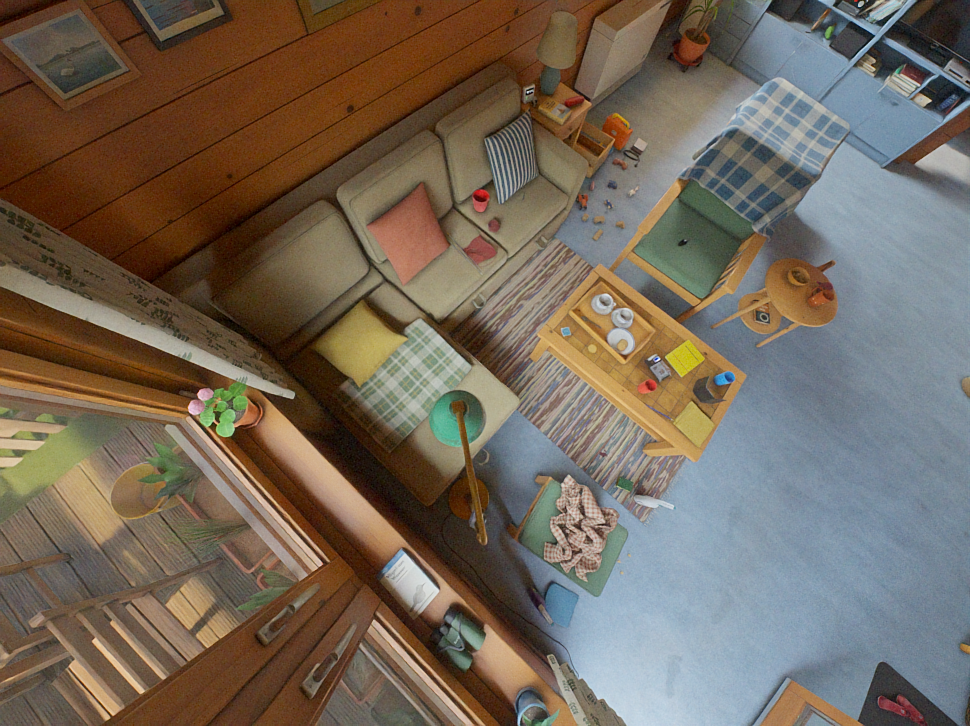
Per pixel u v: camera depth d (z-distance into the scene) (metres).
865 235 3.011
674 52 3.412
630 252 2.287
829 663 1.909
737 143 1.939
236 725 0.456
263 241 1.411
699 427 1.778
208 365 0.835
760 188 2.008
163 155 1.174
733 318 2.352
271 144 1.429
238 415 1.083
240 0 1.055
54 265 0.572
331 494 1.132
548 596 1.862
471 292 2.017
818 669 1.894
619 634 1.851
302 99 1.400
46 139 0.942
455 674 1.015
